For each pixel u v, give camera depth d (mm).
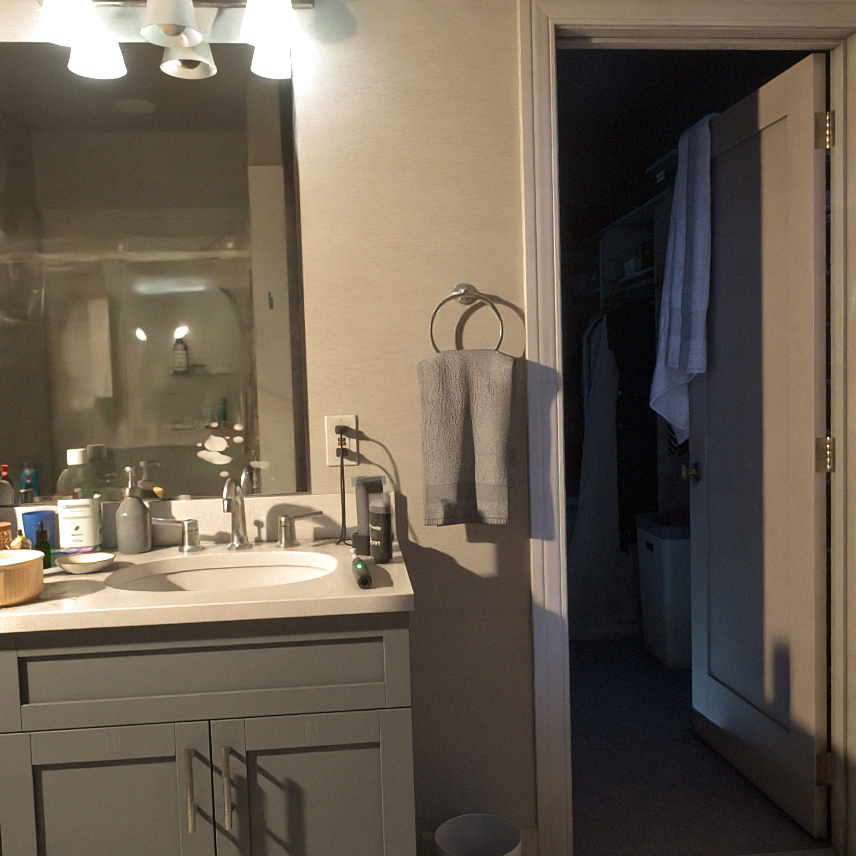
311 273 1896
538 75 1903
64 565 1592
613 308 4302
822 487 2170
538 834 2006
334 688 1412
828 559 3874
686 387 2852
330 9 1866
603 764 2721
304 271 1895
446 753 1991
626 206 4464
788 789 2341
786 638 2340
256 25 1754
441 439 1870
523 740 2006
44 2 1693
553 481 1962
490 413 1877
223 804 1407
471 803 2003
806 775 2251
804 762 2258
